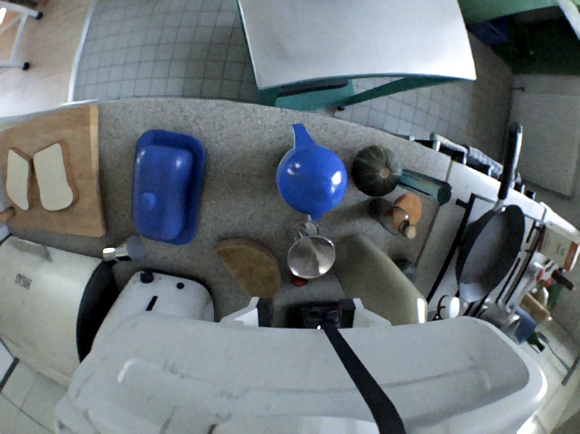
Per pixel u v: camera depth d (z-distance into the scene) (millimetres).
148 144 262
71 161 232
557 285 627
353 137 306
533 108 888
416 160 332
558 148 743
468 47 268
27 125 180
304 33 253
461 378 58
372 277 264
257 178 313
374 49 271
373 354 78
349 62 278
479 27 797
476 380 54
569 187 688
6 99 550
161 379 62
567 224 537
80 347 212
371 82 1054
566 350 471
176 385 61
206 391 61
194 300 313
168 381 62
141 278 297
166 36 800
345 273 310
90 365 54
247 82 988
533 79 853
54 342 199
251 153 298
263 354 81
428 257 428
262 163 305
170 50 842
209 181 304
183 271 356
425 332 87
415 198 352
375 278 260
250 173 309
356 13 242
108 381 51
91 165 244
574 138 593
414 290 230
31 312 194
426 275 449
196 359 74
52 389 226
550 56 588
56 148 207
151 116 254
